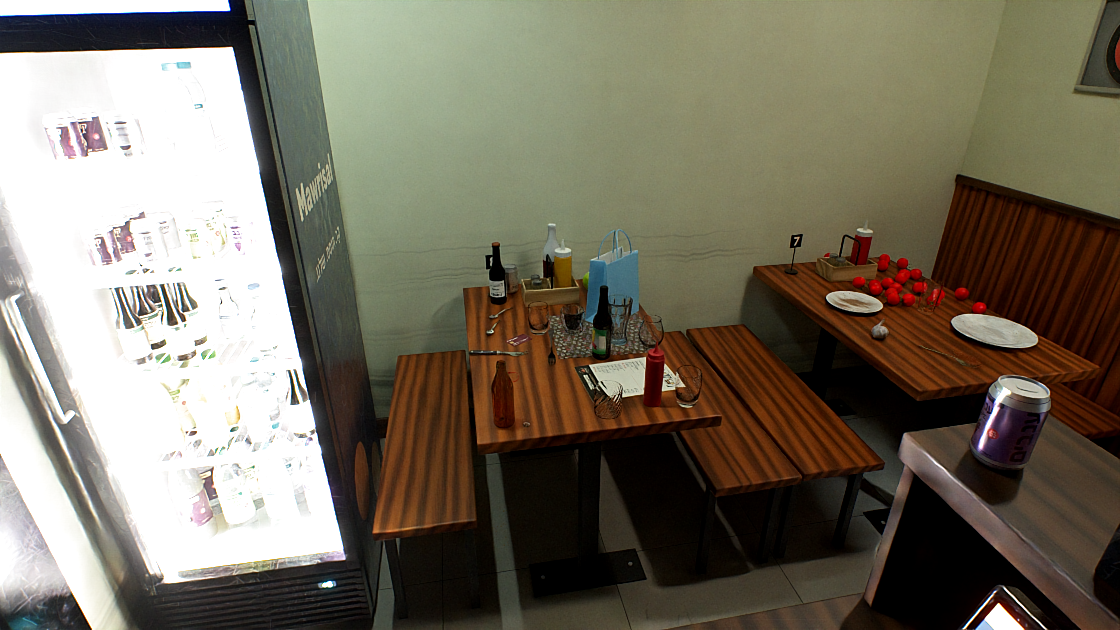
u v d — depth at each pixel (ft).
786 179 8.725
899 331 7.105
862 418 9.672
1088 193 7.328
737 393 7.708
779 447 6.733
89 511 5.203
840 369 10.394
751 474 6.257
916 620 3.049
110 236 4.738
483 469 8.611
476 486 8.287
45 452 4.720
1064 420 7.056
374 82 7.191
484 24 7.142
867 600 3.142
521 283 8.056
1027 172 8.115
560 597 6.636
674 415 5.578
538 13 7.197
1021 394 2.353
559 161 8.009
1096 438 6.884
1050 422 2.793
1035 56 7.841
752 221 8.915
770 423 7.073
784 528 6.888
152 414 5.356
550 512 7.828
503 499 8.052
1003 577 3.026
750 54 7.864
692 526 7.584
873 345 6.792
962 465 2.522
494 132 7.696
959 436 2.705
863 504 7.901
